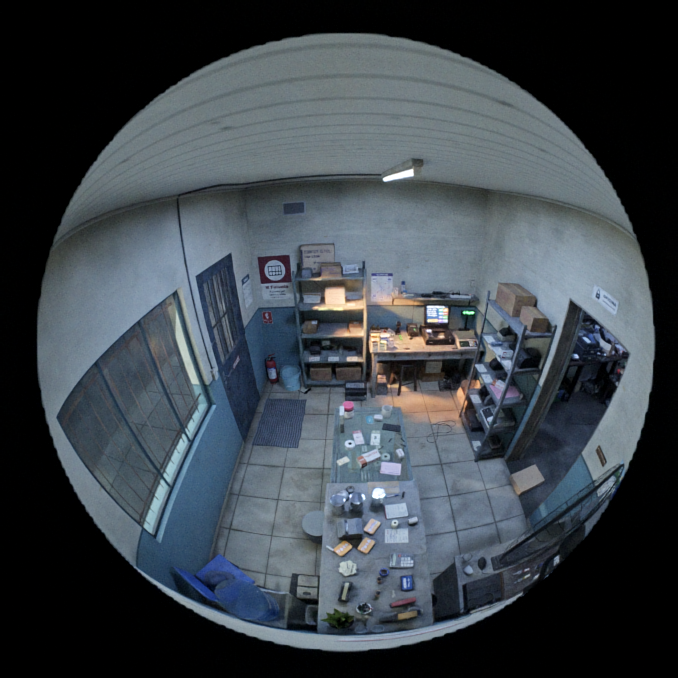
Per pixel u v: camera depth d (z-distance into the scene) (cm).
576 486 148.4
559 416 338.0
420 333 402.7
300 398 411.9
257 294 399.0
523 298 233.6
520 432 264.5
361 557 137.1
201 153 53.8
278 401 405.2
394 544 143.9
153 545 118.5
